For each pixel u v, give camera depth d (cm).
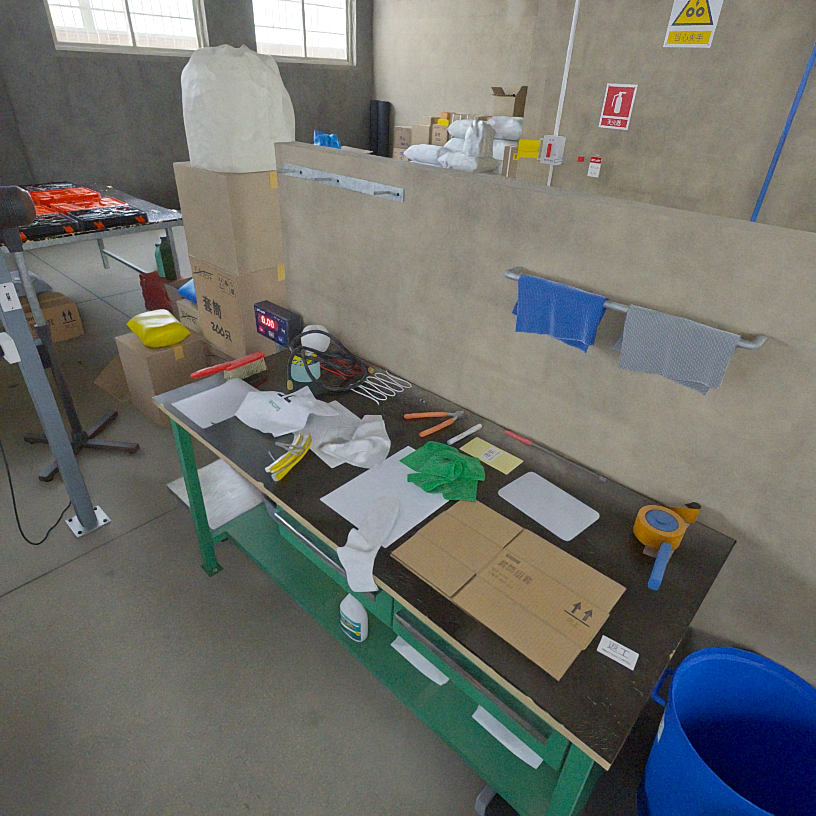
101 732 165.4
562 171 350.9
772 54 261.5
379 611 130.8
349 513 135.7
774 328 112.3
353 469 150.7
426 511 137.5
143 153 678.5
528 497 143.1
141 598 206.7
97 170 649.1
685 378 120.2
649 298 127.3
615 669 102.9
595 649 106.3
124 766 157.8
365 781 156.9
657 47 291.7
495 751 150.2
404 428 169.0
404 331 188.3
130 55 628.8
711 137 289.9
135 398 312.3
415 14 790.1
